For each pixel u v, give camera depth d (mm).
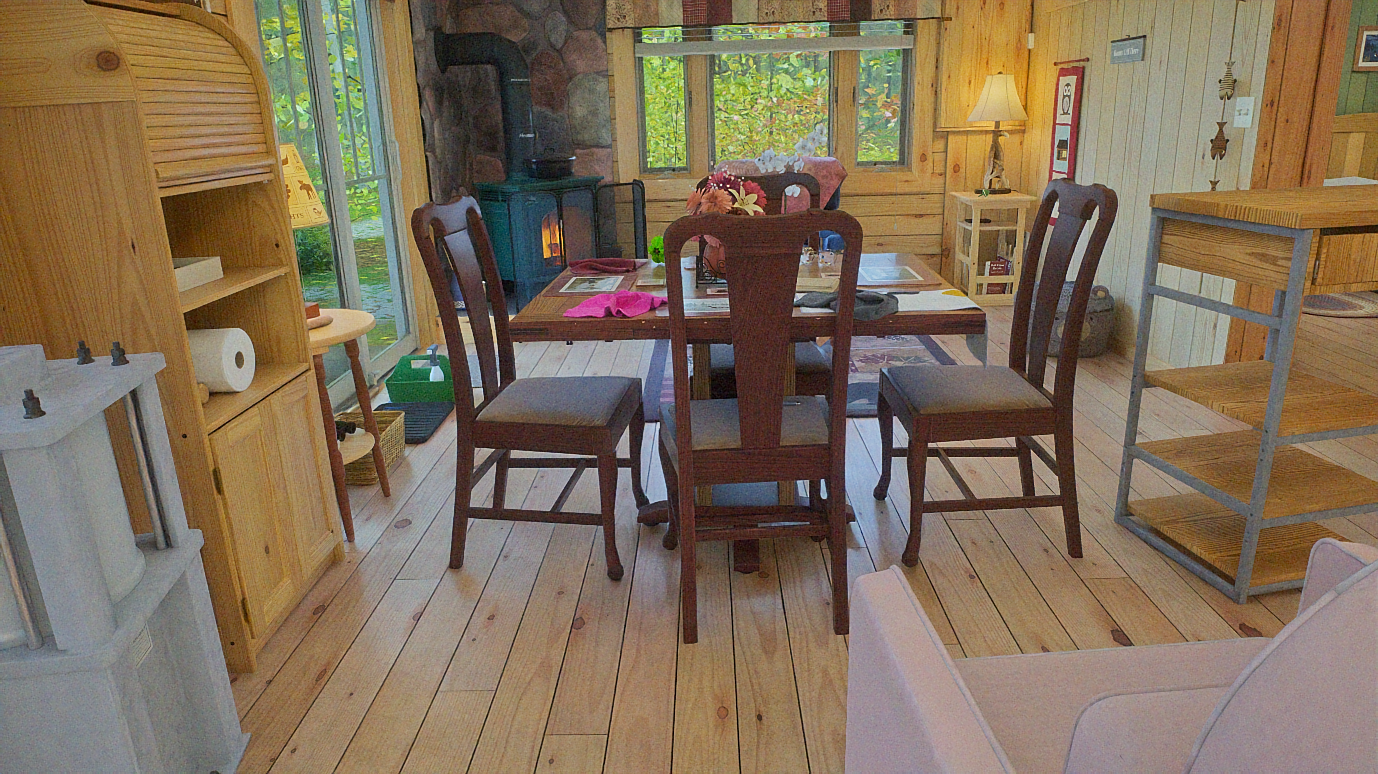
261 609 2069
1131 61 4182
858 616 1123
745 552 2433
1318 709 483
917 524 2403
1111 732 676
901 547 2542
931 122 5689
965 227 5544
